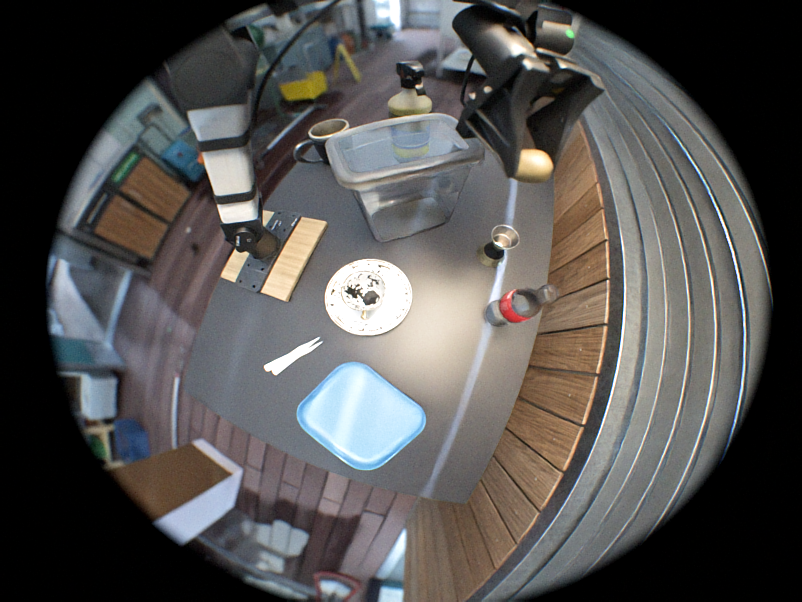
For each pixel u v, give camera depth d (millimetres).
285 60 1538
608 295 341
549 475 283
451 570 286
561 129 153
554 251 605
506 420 347
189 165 1402
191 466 737
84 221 601
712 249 157
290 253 419
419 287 410
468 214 450
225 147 160
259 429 342
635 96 257
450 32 1307
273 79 1621
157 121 939
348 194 468
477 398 359
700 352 158
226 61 69
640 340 277
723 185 115
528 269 418
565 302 484
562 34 85
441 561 352
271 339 388
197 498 554
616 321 304
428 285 411
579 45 425
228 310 404
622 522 123
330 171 490
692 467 92
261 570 683
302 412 346
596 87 95
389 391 363
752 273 88
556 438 326
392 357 380
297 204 465
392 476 322
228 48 60
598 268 383
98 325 1235
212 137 142
